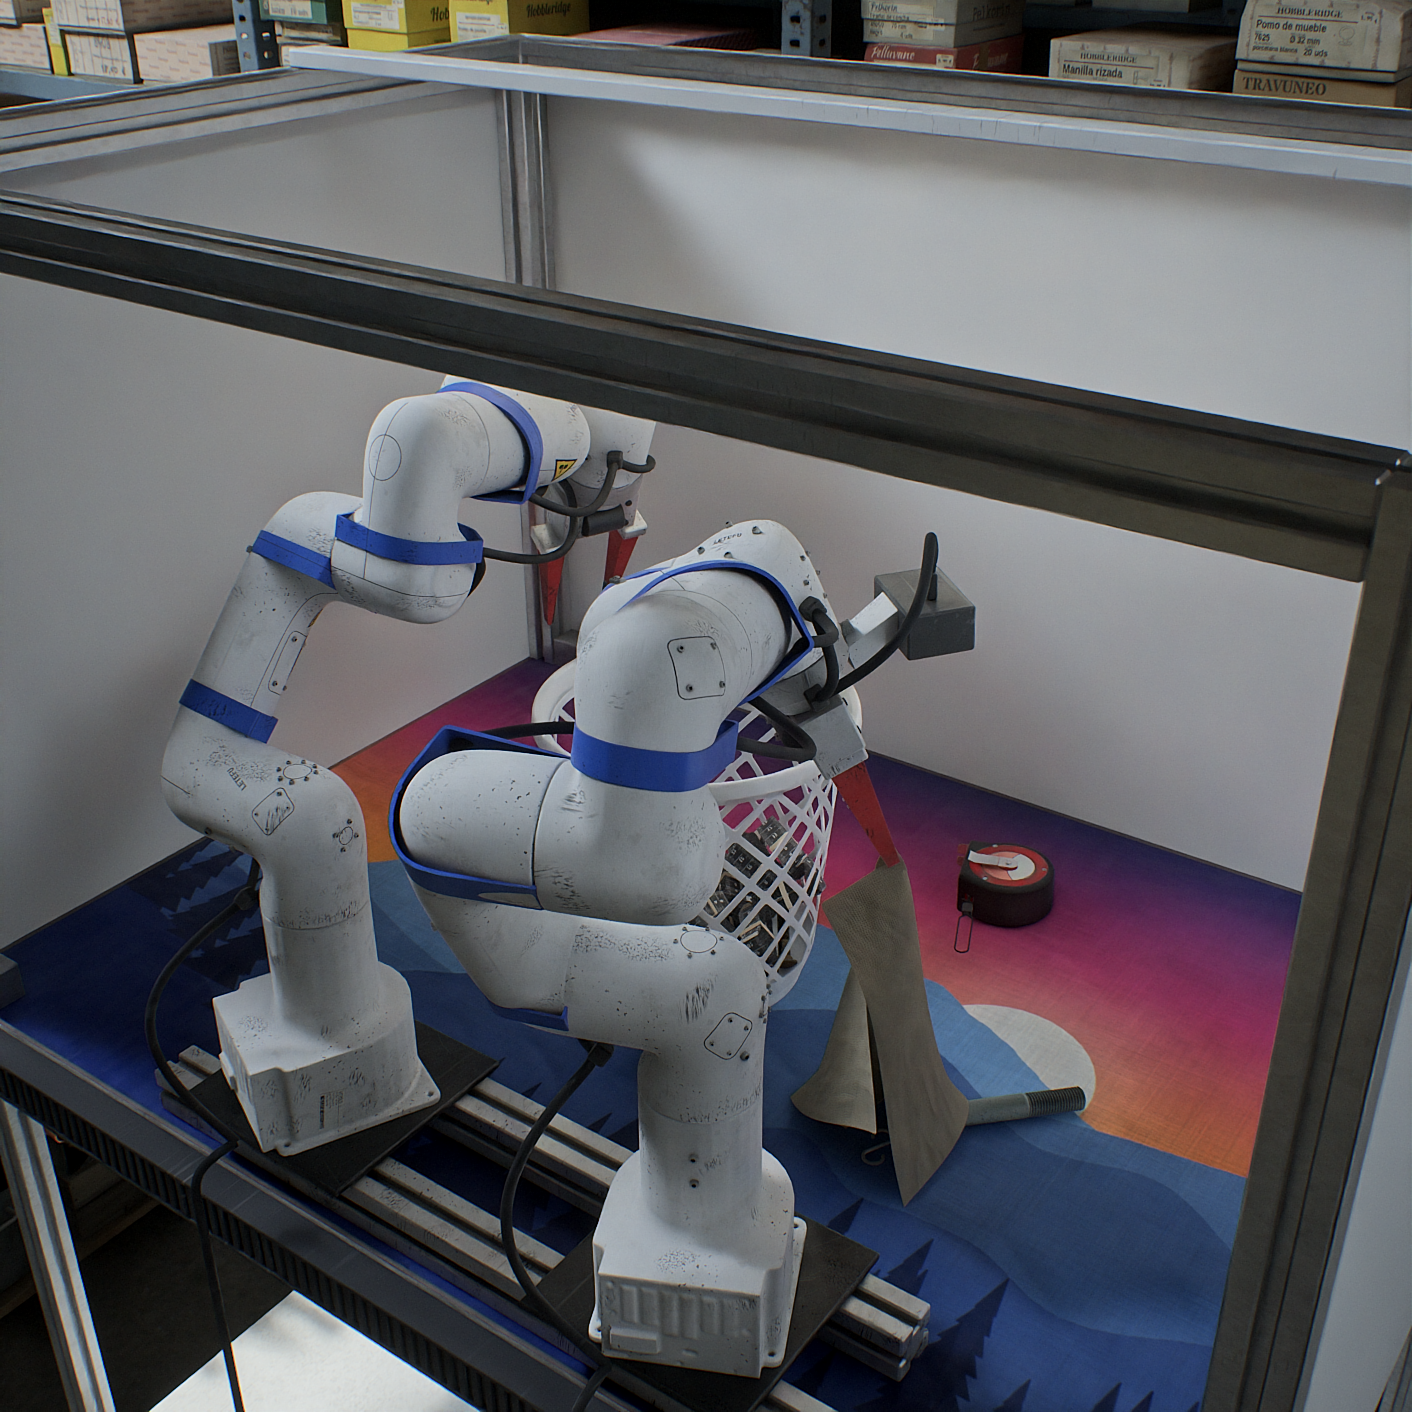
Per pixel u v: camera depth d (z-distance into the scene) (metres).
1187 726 1.641
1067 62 1.763
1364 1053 0.676
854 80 1.537
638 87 1.344
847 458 0.711
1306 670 1.546
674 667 0.810
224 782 1.207
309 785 1.187
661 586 0.894
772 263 1.714
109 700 1.590
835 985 1.511
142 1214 2.317
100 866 1.635
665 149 1.736
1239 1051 1.428
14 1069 1.418
